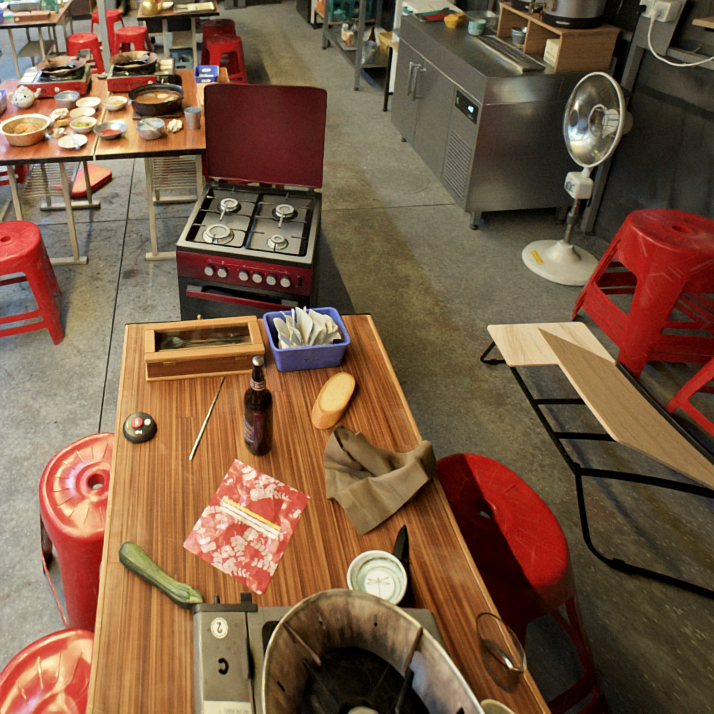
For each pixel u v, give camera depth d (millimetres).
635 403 1785
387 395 1336
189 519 1115
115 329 2630
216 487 1169
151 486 1180
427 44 3371
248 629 871
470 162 2932
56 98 3045
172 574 1027
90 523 1404
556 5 2677
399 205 3367
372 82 5095
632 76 2646
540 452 1968
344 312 2633
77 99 3007
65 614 1634
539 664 1532
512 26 3189
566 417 2079
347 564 1022
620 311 2201
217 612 889
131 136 2669
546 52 2849
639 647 1587
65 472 1530
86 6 7689
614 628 1603
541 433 2029
